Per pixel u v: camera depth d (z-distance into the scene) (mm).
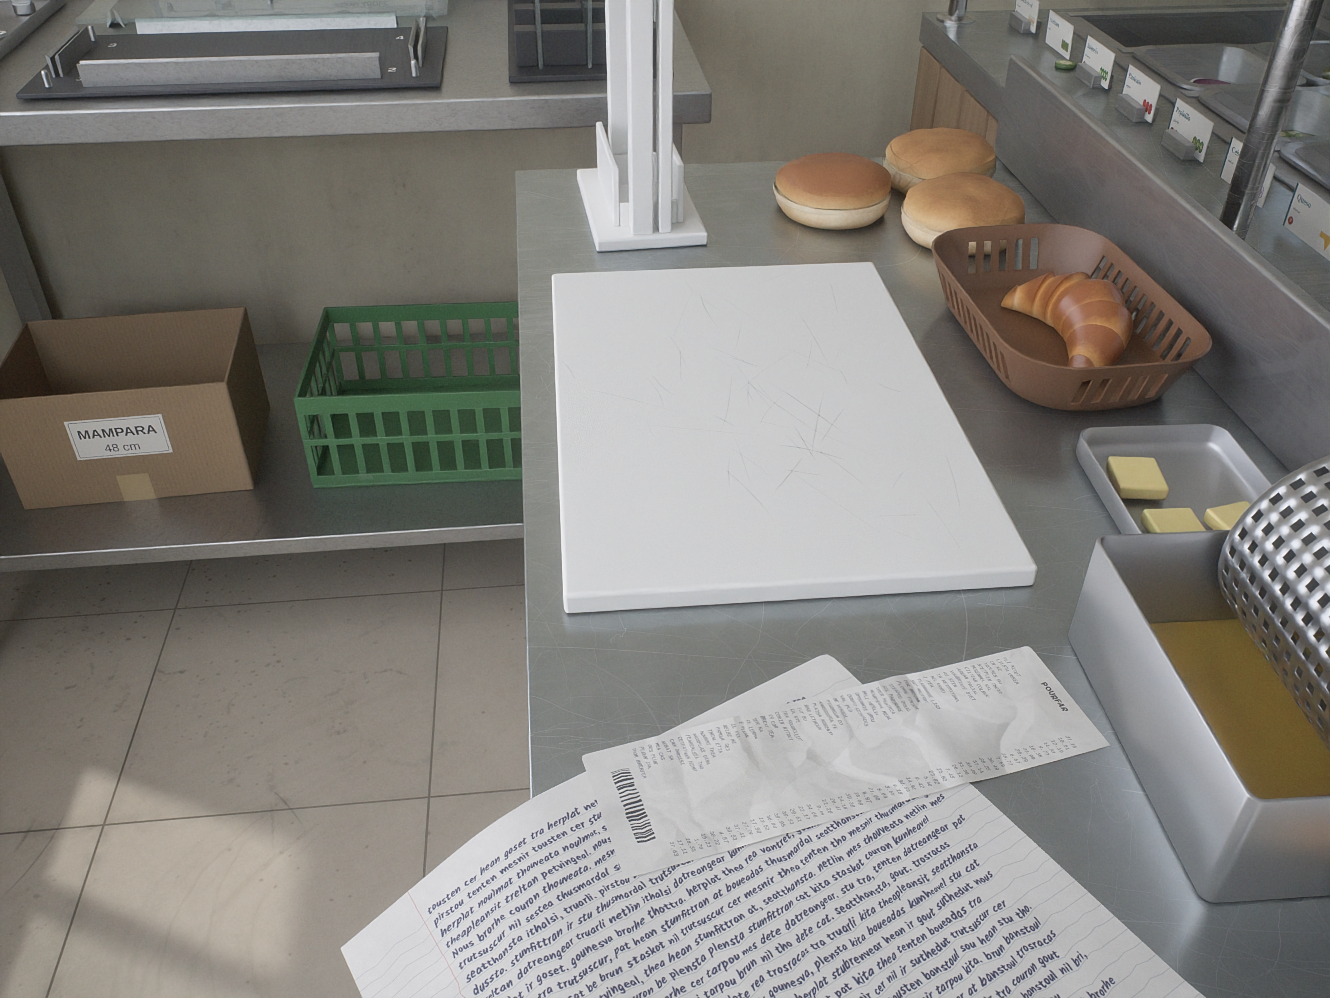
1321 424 719
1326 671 509
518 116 1362
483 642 1909
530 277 975
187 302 2219
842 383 812
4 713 1780
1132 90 1309
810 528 681
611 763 558
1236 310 800
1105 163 971
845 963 476
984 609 648
